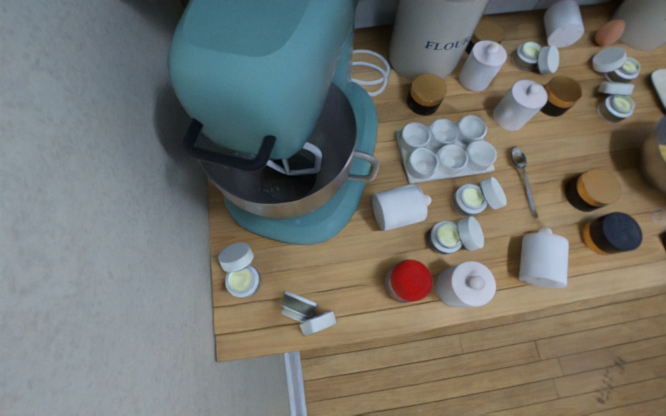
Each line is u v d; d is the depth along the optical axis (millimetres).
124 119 325
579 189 509
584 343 1281
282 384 1002
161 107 420
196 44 221
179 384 355
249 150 296
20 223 189
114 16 328
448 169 534
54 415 190
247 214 509
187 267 431
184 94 236
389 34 670
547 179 553
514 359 1271
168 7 491
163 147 410
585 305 1330
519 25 672
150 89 393
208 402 424
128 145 326
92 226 254
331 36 266
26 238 191
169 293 368
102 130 285
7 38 195
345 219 509
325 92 307
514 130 587
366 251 520
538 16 680
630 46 643
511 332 1305
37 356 186
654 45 624
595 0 678
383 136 588
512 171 559
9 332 171
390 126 595
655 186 514
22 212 191
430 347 1297
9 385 166
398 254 517
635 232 473
